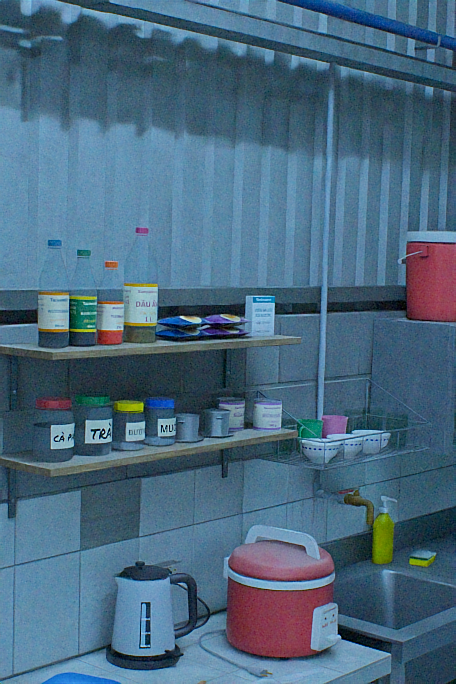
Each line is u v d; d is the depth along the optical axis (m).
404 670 3.069
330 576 2.943
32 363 2.731
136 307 2.748
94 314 2.640
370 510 3.438
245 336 3.098
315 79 3.646
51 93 2.840
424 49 4.049
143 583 2.827
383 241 3.968
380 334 3.735
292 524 3.514
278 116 3.494
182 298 3.092
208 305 3.326
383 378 3.735
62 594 2.845
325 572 2.922
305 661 2.918
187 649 2.976
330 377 3.617
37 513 2.767
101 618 2.949
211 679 2.776
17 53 2.753
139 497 3.023
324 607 2.913
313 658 2.938
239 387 3.297
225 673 2.816
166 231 3.203
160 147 3.129
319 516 3.613
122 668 2.827
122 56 3.004
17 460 2.602
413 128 4.035
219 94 3.288
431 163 4.139
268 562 2.894
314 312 3.627
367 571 3.679
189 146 3.214
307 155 3.611
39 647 2.802
